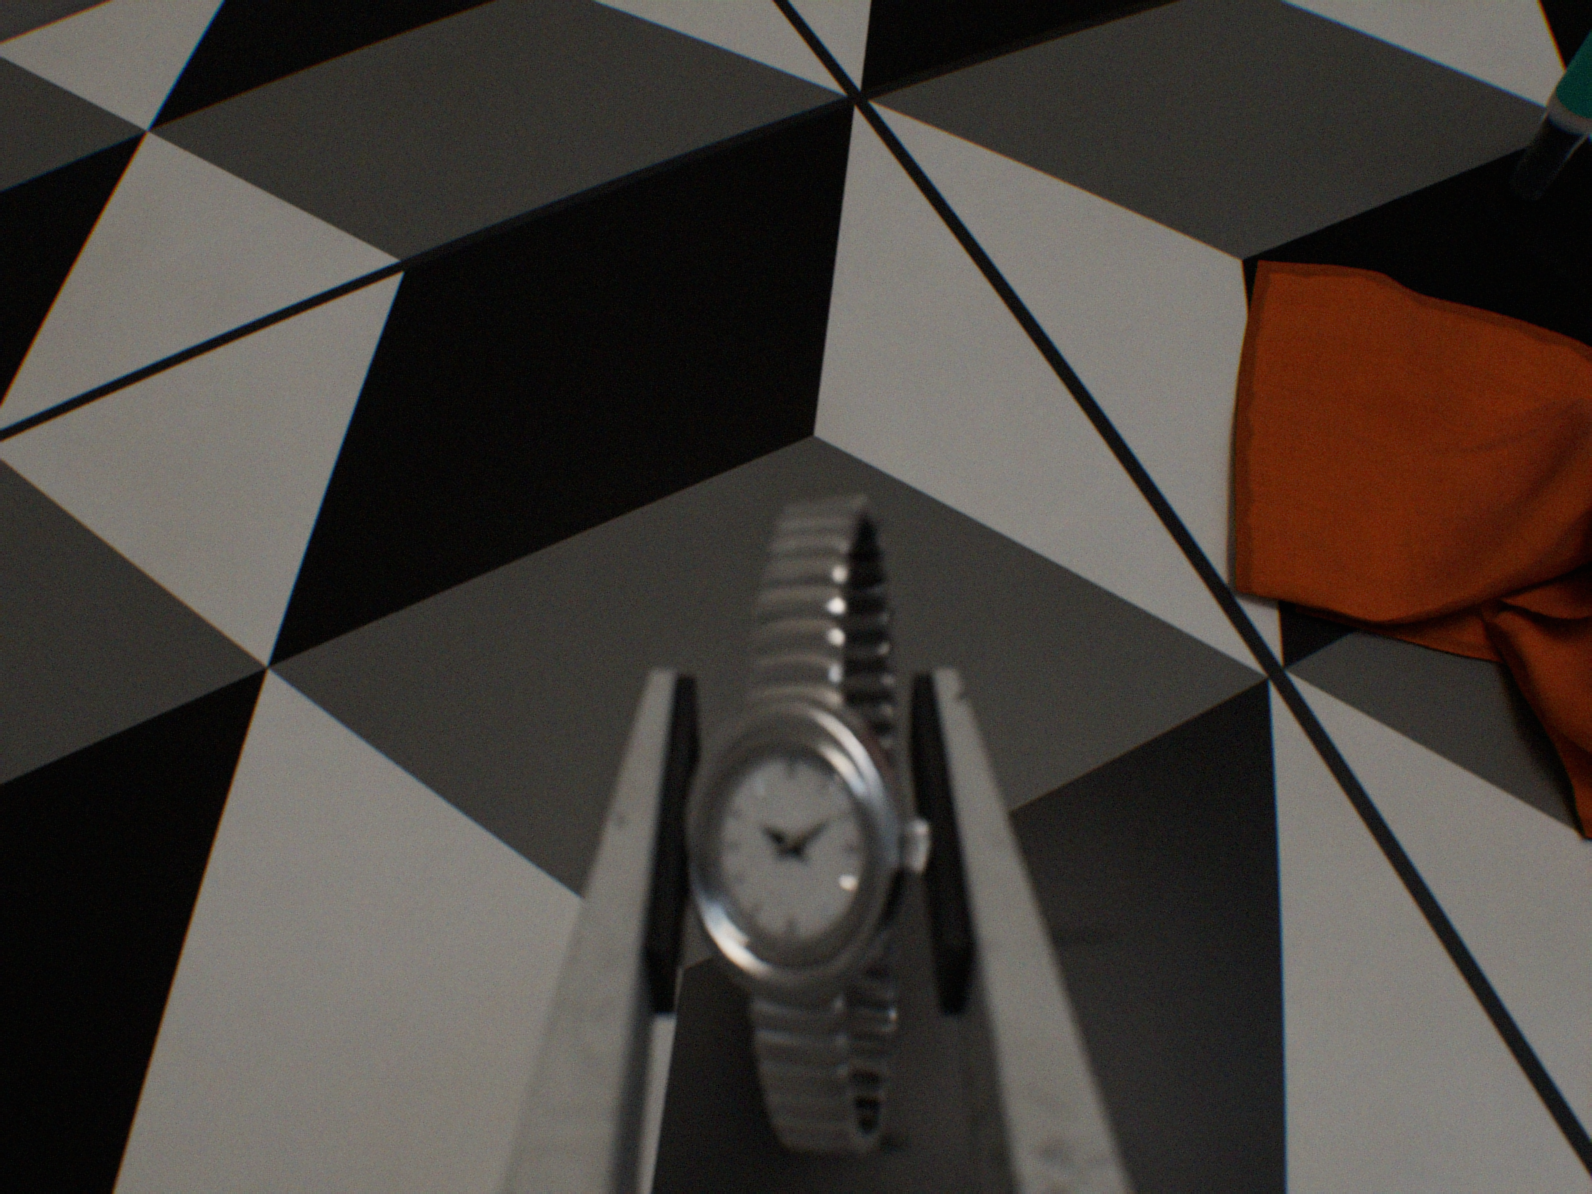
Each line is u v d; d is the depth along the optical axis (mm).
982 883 86
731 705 268
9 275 348
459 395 313
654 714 104
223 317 333
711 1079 230
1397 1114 218
